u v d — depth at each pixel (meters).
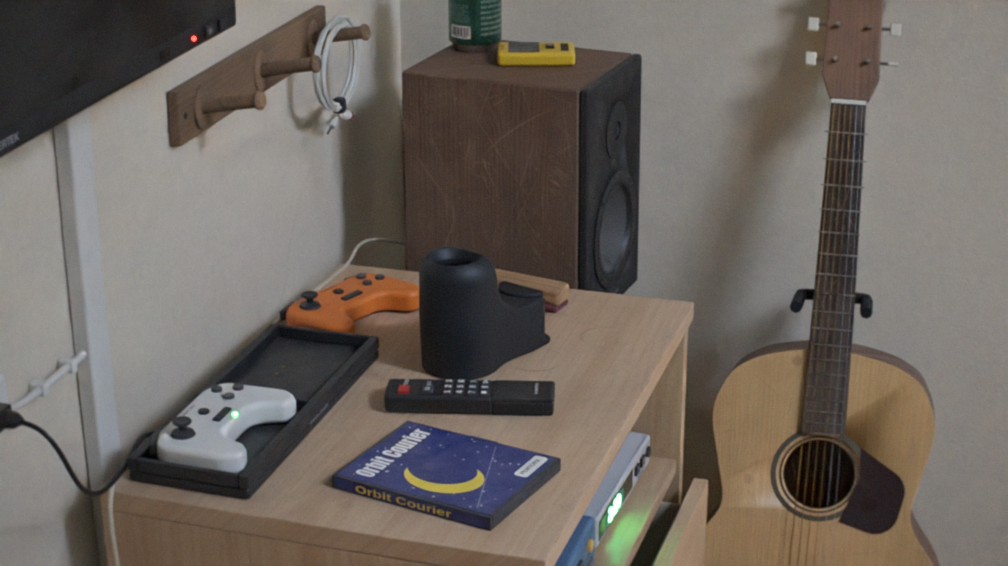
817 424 2.324
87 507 1.810
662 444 2.216
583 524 1.936
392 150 2.557
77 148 1.680
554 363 1.996
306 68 2.040
